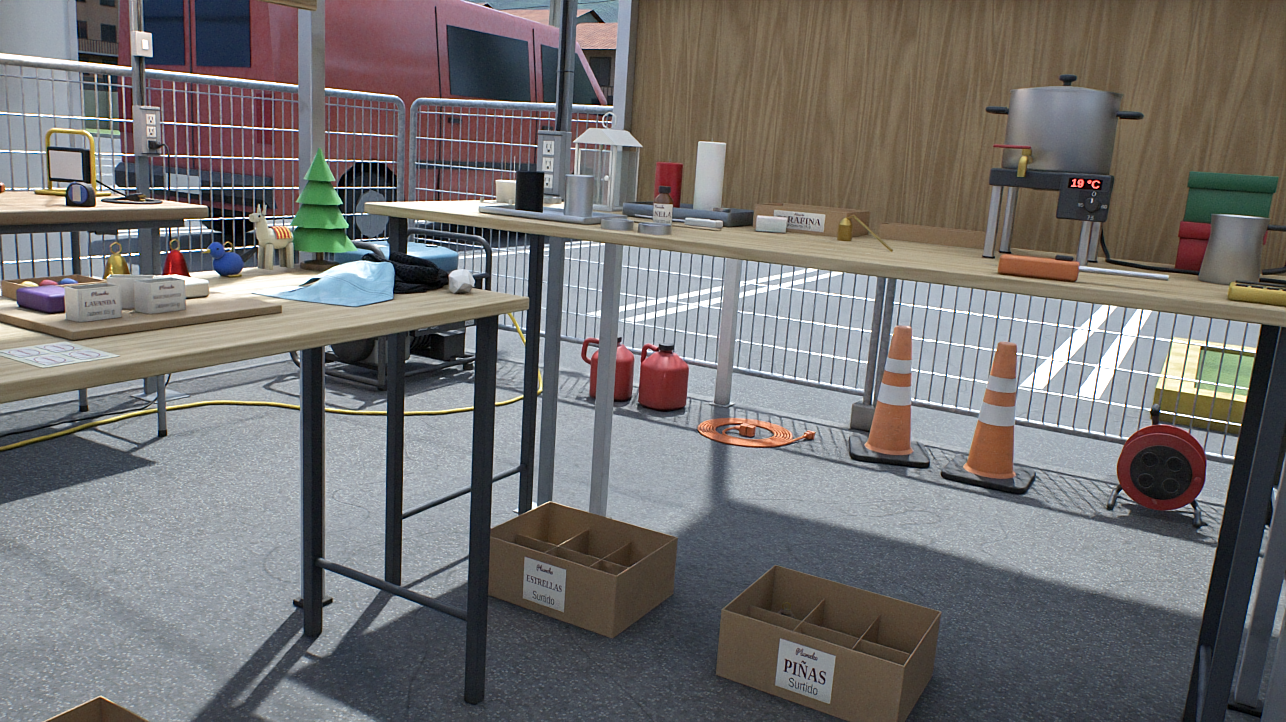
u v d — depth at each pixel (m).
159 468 2.913
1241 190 1.668
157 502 2.657
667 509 2.854
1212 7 1.854
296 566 2.329
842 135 2.243
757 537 2.691
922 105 2.145
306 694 1.810
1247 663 1.953
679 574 2.424
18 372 0.999
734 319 3.988
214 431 3.290
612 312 2.582
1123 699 1.981
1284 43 1.806
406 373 4.051
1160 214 1.947
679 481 3.101
